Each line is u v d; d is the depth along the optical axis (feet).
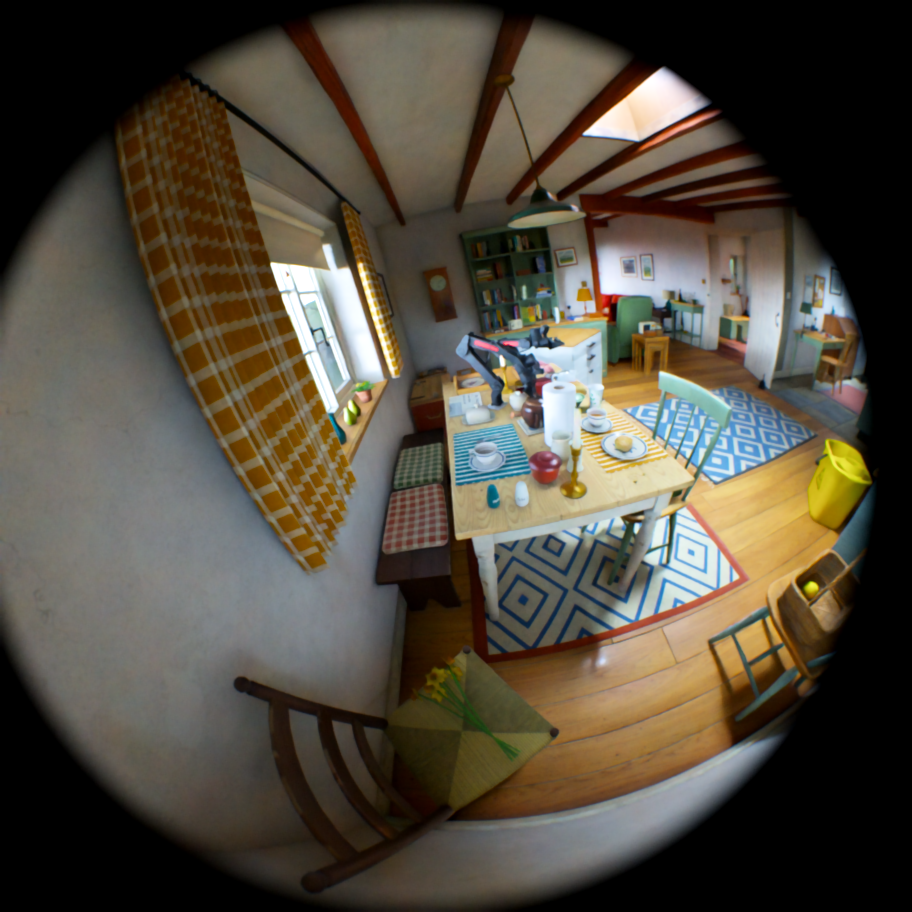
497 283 10.332
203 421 1.552
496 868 0.663
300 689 1.776
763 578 2.536
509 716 1.914
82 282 0.648
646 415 7.559
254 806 0.828
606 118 2.829
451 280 10.432
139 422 1.077
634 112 2.459
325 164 3.760
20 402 0.433
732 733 1.252
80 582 0.616
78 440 0.722
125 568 0.861
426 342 11.937
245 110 1.561
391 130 3.131
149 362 1.145
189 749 0.739
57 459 0.611
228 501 1.672
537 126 3.216
